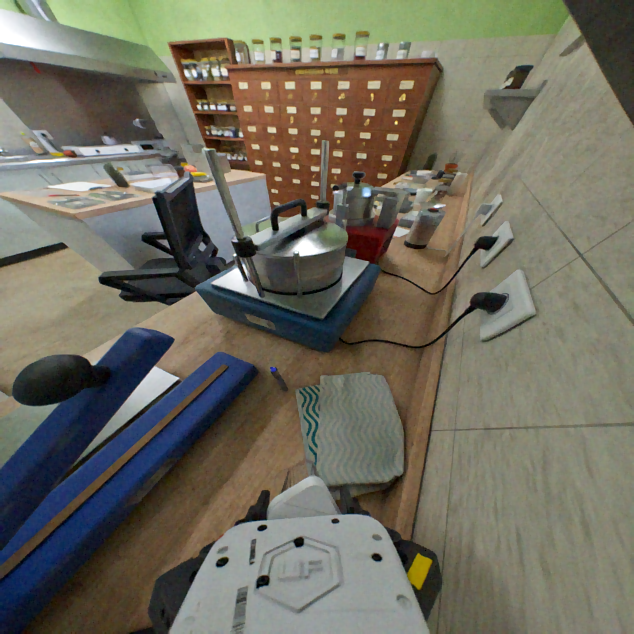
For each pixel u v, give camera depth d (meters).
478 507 0.165
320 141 2.238
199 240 1.169
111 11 2.156
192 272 1.224
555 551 0.110
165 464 0.262
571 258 0.210
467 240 0.717
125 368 0.180
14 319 1.505
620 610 0.084
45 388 0.138
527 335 0.212
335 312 0.374
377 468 0.284
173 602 0.098
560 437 0.136
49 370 0.143
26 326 1.460
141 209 1.241
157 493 0.271
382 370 0.418
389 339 0.479
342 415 0.344
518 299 0.244
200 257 1.008
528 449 0.151
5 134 1.984
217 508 0.262
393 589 0.085
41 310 1.582
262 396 0.370
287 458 0.304
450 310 0.491
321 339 0.376
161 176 1.662
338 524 0.123
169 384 0.325
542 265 0.249
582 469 0.117
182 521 0.253
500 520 0.144
